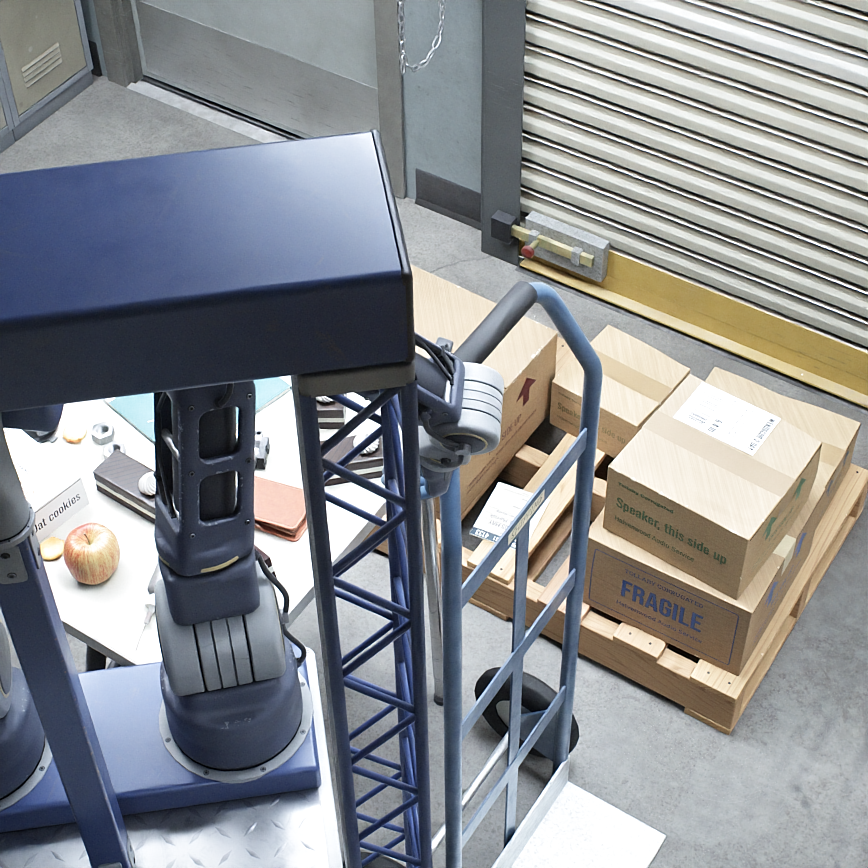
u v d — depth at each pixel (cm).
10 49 393.7
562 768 269.0
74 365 76.9
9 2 387.0
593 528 277.0
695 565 266.4
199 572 145.8
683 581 268.3
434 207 385.1
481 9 338.4
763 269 331.4
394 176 385.7
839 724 283.1
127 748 164.3
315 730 169.8
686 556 266.5
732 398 275.1
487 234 369.8
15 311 75.0
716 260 338.8
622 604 282.0
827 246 318.8
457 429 152.5
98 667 262.0
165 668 153.0
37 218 79.8
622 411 304.9
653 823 270.8
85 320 75.0
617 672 292.3
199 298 75.4
